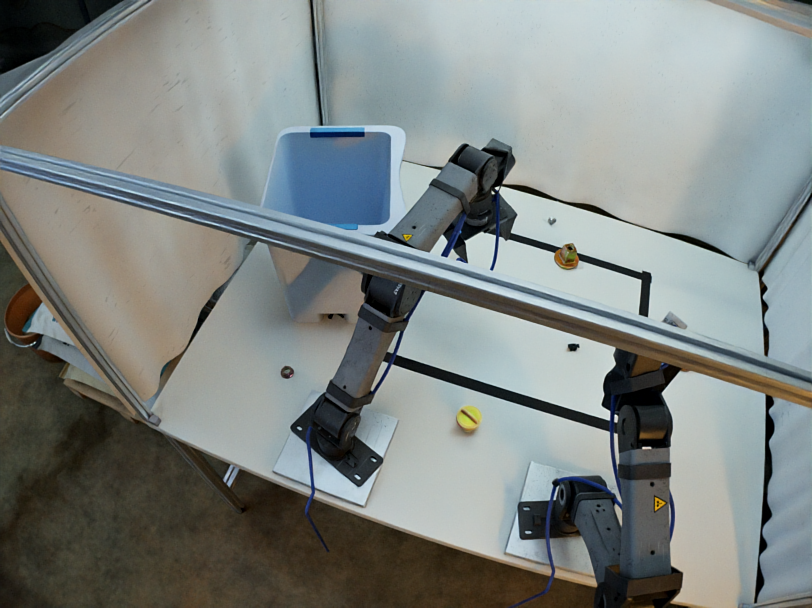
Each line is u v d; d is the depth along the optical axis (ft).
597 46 3.743
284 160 3.885
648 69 3.731
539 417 3.729
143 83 2.708
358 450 3.470
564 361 3.998
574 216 4.901
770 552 2.948
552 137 4.582
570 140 4.502
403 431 3.652
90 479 5.701
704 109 3.723
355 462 3.394
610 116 4.175
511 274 4.472
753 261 4.622
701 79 3.557
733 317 4.274
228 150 3.838
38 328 5.135
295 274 3.618
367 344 3.019
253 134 4.108
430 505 3.354
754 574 2.986
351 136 3.795
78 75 2.220
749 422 3.683
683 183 4.333
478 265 4.519
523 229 4.777
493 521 3.295
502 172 3.261
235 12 3.284
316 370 3.908
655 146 4.198
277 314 4.183
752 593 2.910
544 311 1.210
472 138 4.906
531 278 4.454
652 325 1.183
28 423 6.046
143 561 5.197
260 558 5.343
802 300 3.661
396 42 4.326
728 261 4.659
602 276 4.491
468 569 5.352
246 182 4.208
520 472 3.491
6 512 5.315
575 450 3.583
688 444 3.594
